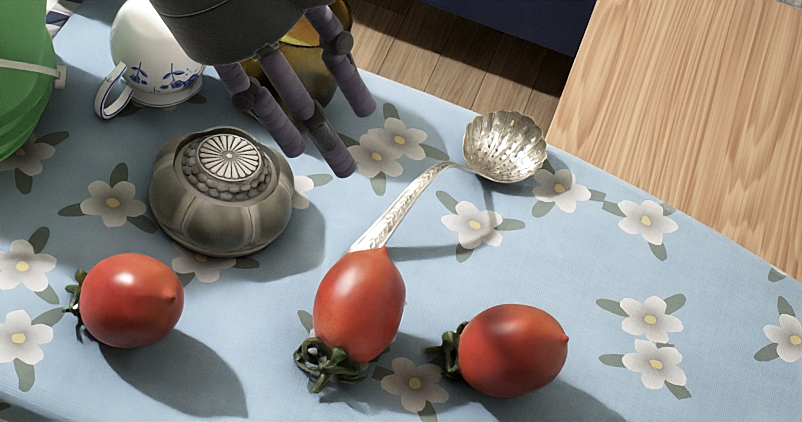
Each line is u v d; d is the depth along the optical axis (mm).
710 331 1361
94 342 1256
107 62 1446
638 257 1401
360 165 1417
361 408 1257
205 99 1437
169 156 1335
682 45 2333
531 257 1381
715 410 1310
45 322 1260
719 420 1304
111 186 1357
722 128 2238
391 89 1482
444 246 1374
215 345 1272
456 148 1448
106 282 1217
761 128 2250
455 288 1347
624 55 2300
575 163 1460
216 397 1242
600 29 2327
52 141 1378
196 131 1411
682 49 2328
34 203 1333
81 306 1234
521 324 1243
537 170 1447
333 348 1250
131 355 1254
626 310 1361
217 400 1240
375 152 1429
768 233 2126
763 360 1351
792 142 2242
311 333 1294
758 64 2334
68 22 1470
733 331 1365
